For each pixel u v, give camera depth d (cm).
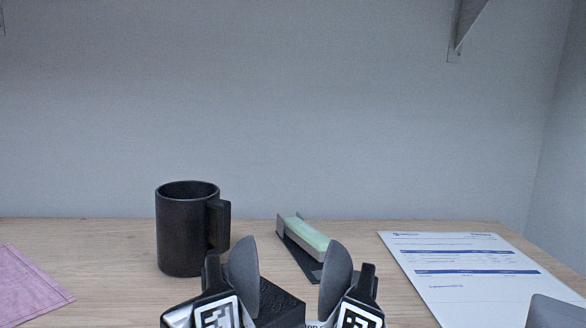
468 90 68.4
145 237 58.8
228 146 66.1
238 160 66.9
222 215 46.0
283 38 62.7
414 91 67.3
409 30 64.7
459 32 64.6
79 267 49.7
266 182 68.4
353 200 71.2
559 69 69.0
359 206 71.6
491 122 70.4
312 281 48.9
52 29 58.6
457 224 70.7
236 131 65.6
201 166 66.4
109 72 61.1
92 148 63.7
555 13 66.7
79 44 59.6
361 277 17.7
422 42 65.4
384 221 70.2
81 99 61.6
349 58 64.7
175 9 59.9
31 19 58.0
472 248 60.3
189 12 60.2
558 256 68.2
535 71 68.9
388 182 71.1
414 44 65.3
